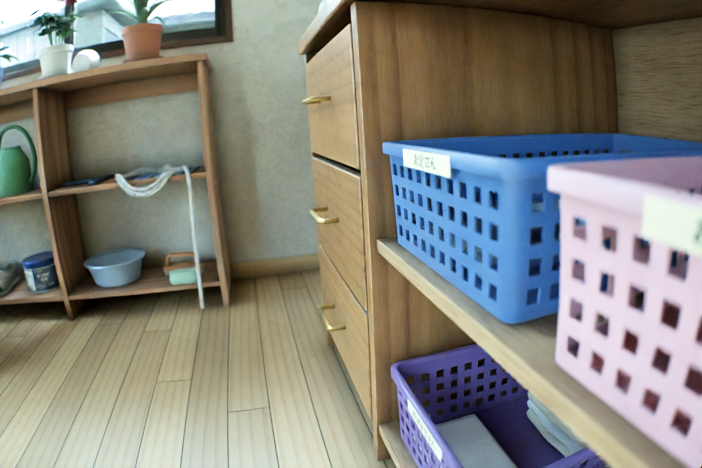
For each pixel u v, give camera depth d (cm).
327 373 96.9
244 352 108.1
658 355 21.6
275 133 156.1
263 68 150.5
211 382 94.2
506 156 57.8
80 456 64.7
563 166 23.8
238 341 114.1
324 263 97.3
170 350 109.2
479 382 64.4
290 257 165.9
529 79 59.7
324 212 89.8
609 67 63.0
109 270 129.0
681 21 46.2
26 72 128.1
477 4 54.3
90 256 148.6
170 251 155.5
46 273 128.2
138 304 140.7
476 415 64.3
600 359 22.6
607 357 20.2
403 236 52.8
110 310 135.5
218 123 150.8
